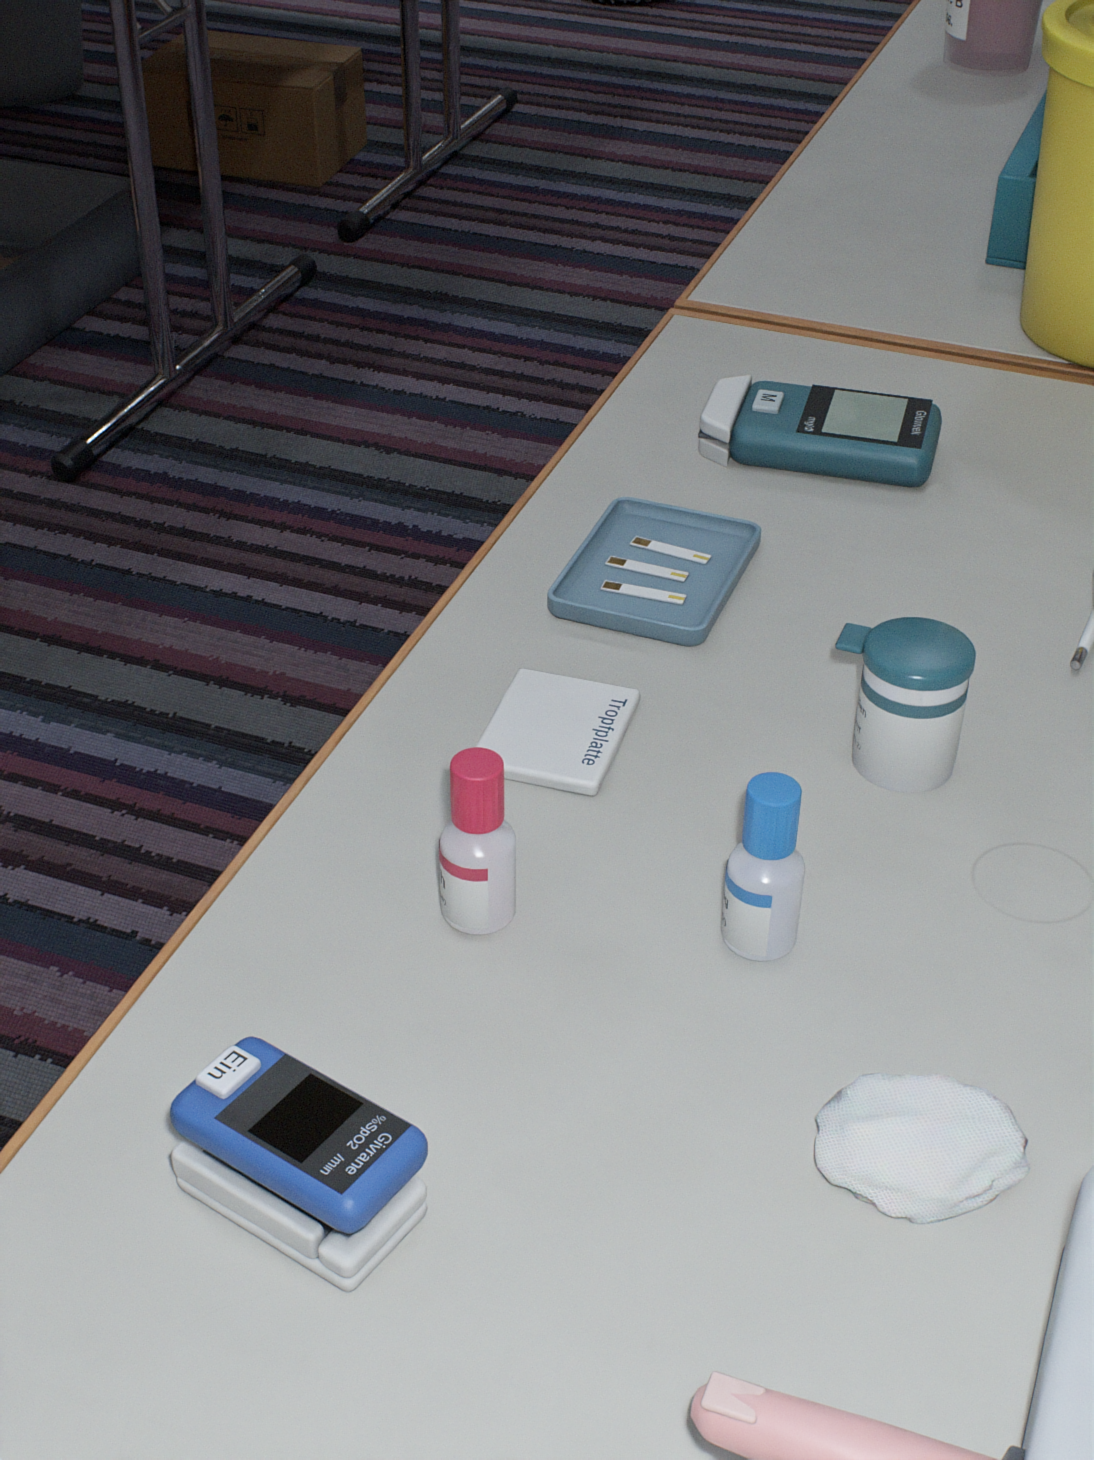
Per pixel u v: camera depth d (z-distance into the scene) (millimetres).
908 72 1189
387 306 2654
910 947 566
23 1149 502
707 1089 521
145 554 2135
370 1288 468
